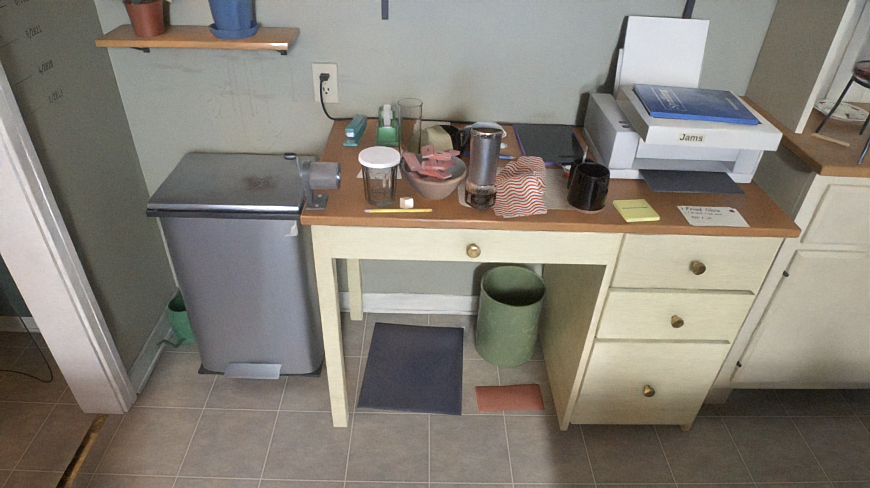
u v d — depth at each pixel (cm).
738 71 153.2
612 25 146.0
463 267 193.1
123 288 160.9
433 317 201.6
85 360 148.2
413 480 148.3
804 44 131.5
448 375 178.9
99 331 146.5
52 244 126.6
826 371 161.5
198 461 150.2
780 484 149.9
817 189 127.4
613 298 130.6
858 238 133.2
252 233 144.3
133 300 166.9
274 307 159.3
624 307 132.3
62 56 129.3
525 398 170.8
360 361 182.8
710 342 140.2
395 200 122.5
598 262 124.3
